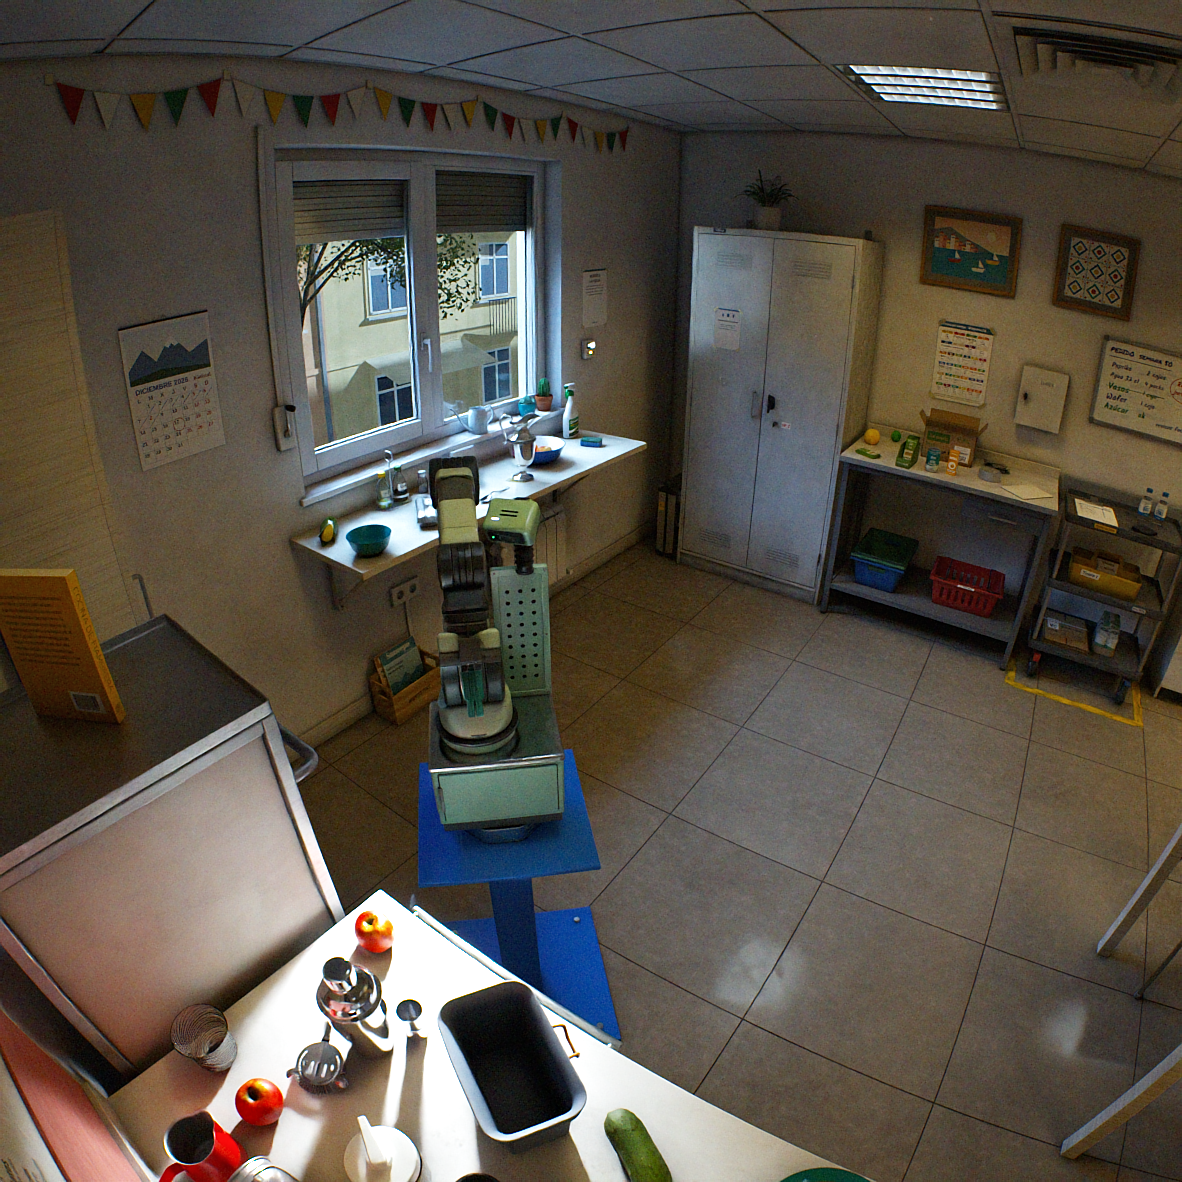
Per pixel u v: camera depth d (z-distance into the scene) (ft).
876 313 11.137
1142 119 5.281
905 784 8.291
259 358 6.732
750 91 7.977
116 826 2.240
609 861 7.325
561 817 4.523
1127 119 5.473
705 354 11.859
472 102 7.832
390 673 9.436
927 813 7.805
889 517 12.614
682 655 11.006
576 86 8.160
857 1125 4.472
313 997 2.895
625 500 13.947
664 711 9.743
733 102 8.816
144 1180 1.742
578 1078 2.256
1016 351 10.127
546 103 8.920
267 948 3.053
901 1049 5.085
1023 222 9.224
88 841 2.135
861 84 6.898
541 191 9.912
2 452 3.378
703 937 6.405
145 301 5.460
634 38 5.838
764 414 11.652
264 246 6.295
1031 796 7.893
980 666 10.628
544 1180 2.179
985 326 10.287
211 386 6.339
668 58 6.578
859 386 11.195
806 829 7.701
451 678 4.016
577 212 10.268
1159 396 8.869
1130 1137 3.756
